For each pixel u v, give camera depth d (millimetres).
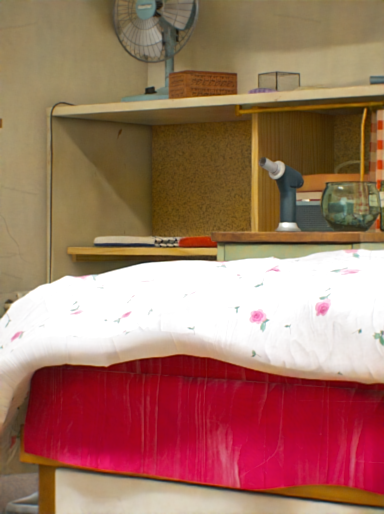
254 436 1770
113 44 4223
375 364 1619
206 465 1821
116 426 1908
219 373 1818
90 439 1919
